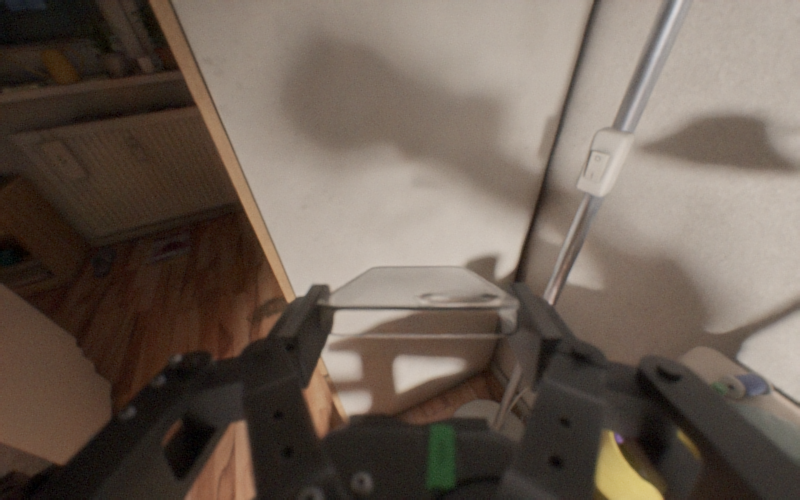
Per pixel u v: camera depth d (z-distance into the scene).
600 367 0.076
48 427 0.827
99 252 1.813
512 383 0.696
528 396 1.008
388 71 0.392
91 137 1.531
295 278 0.529
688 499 0.063
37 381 0.877
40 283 1.610
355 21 0.346
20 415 0.769
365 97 0.399
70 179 1.564
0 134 1.486
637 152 0.478
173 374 0.079
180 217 2.050
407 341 0.809
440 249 0.642
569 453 0.052
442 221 0.595
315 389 1.163
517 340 0.110
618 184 0.520
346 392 0.835
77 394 1.001
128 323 1.458
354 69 0.375
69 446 0.858
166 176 1.761
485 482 0.054
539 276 0.778
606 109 0.501
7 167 1.564
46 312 1.541
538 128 0.555
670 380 0.072
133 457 0.060
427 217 0.572
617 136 0.309
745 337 0.423
